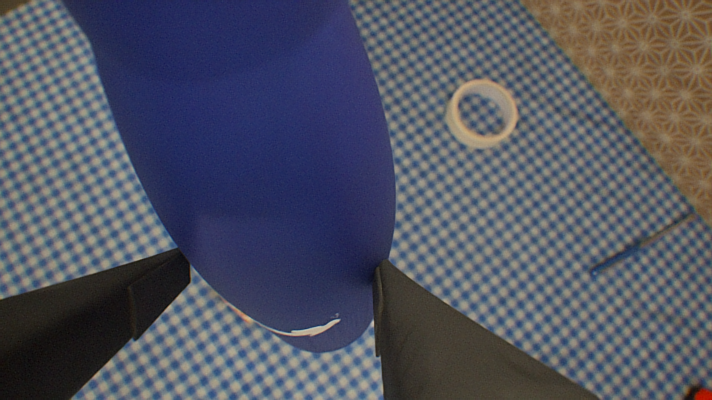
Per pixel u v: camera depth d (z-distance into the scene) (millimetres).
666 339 496
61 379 71
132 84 51
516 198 521
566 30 553
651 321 499
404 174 515
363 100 69
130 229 472
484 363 65
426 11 573
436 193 513
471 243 502
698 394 468
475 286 491
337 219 79
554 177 532
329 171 69
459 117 513
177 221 75
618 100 547
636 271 512
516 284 495
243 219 69
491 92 537
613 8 478
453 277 491
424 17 570
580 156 542
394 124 529
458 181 519
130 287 92
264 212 68
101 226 470
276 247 77
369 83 72
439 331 76
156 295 104
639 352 489
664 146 526
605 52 521
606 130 554
